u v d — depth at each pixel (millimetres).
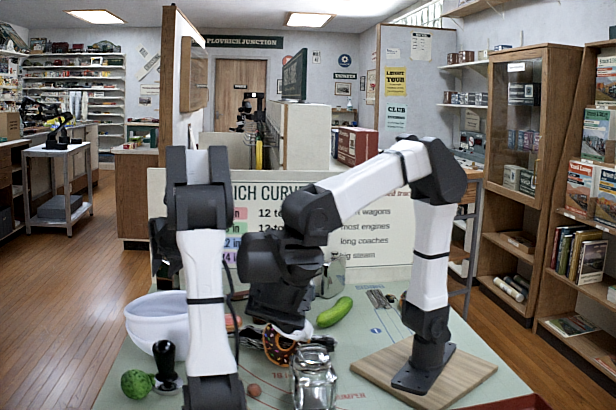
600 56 2316
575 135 2356
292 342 871
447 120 4491
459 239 3839
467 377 757
